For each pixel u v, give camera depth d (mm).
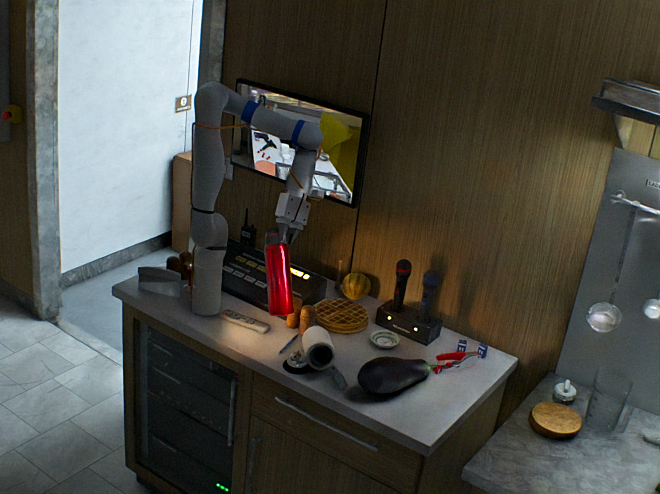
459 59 2431
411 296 2796
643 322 2331
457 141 2520
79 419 3511
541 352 2566
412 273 2765
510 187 2462
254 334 2581
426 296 2603
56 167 4001
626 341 2380
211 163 2423
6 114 3728
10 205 4072
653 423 2350
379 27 2554
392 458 2280
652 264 2264
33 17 3525
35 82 3655
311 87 2775
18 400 3568
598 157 2272
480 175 2509
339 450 2391
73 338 4088
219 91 2347
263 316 2689
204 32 3128
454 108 2491
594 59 2191
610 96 1887
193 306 2645
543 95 2312
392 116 2627
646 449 2228
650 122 1810
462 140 2508
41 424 3441
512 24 2299
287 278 2374
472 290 2648
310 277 2818
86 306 4388
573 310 2454
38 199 3910
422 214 2673
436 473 2372
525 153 2400
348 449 2369
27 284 4193
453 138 2524
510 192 2467
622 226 2286
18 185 3976
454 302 2702
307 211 2428
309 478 2504
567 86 2261
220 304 2687
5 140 3880
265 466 2607
